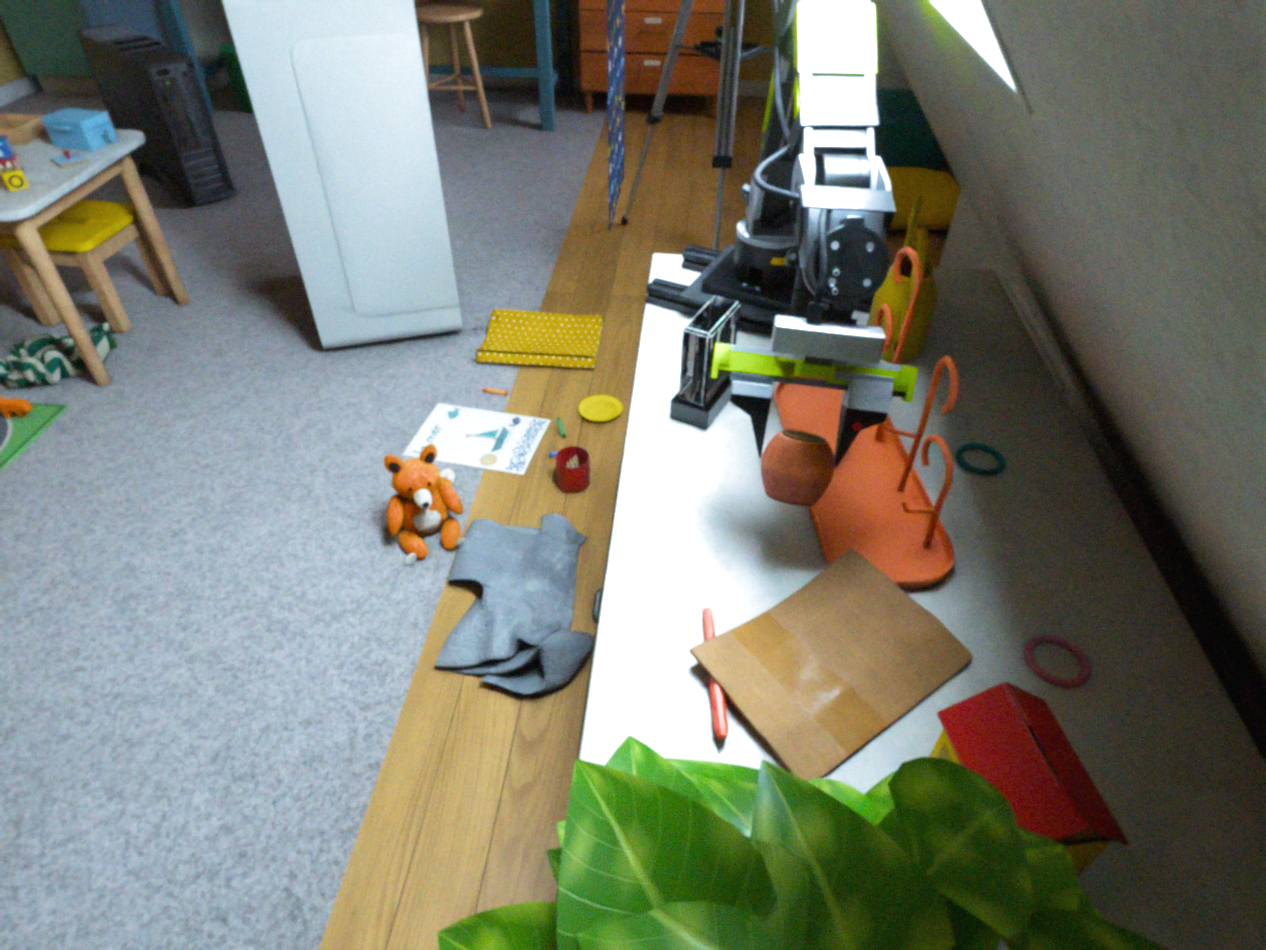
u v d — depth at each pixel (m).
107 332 2.145
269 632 1.463
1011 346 1.103
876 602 0.740
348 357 2.155
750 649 0.705
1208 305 0.271
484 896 1.122
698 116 3.717
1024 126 0.473
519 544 1.614
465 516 1.696
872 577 0.756
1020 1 0.319
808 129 0.703
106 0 3.560
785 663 0.697
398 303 2.097
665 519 0.840
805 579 0.778
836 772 0.627
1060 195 0.469
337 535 1.651
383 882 1.135
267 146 1.773
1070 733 0.655
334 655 1.426
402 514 1.585
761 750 0.641
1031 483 0.888
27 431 1.892
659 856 0.287
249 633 1.461
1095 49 0.250
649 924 0.270
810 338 0.654
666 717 0.663
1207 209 0.222
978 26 0.516
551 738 1.307
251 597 1.525
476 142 3.427
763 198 1.031
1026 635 0.730
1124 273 0.393
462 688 1.377
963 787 0.311
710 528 0.830
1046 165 0.465
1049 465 0.911
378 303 2.080
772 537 0.821
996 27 0.397
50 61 3.757
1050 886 0.327
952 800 0.302
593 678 0.691
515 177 3.132
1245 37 0.150
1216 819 0.602
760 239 1.078
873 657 0.698
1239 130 0.174
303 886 1.130
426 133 1.848
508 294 2.425
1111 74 0.247
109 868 1.146
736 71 2.118
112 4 3.569
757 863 0.275
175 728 1.315
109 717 1.329
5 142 1.804
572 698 1.364
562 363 2.114
